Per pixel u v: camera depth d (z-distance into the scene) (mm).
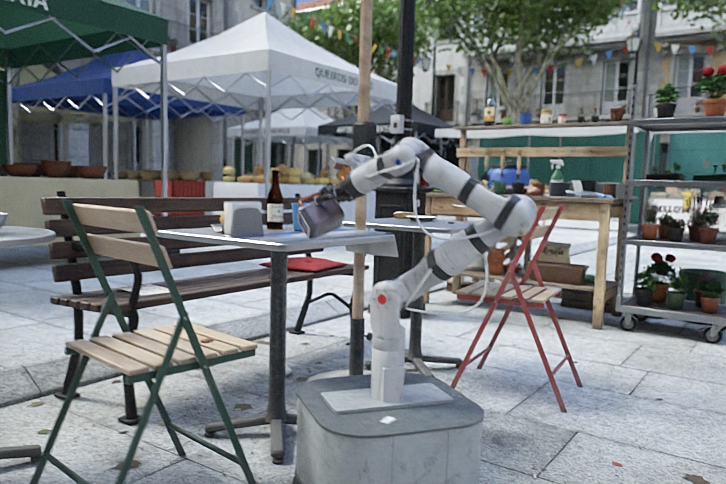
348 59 21980
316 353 3337
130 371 1483
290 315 3949
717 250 3738
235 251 3152
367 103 2544
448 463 1592
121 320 1856
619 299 4068
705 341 3883
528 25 18832
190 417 2391
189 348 1690
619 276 4062
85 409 2444
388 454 1531
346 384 1891
